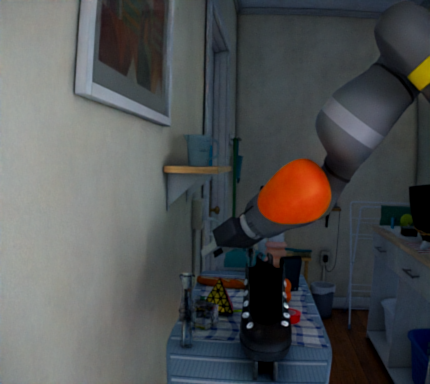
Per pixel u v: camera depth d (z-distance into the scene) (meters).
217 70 2.766
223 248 1.067
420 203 2.186
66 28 0.561
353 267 3.599
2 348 0.433
